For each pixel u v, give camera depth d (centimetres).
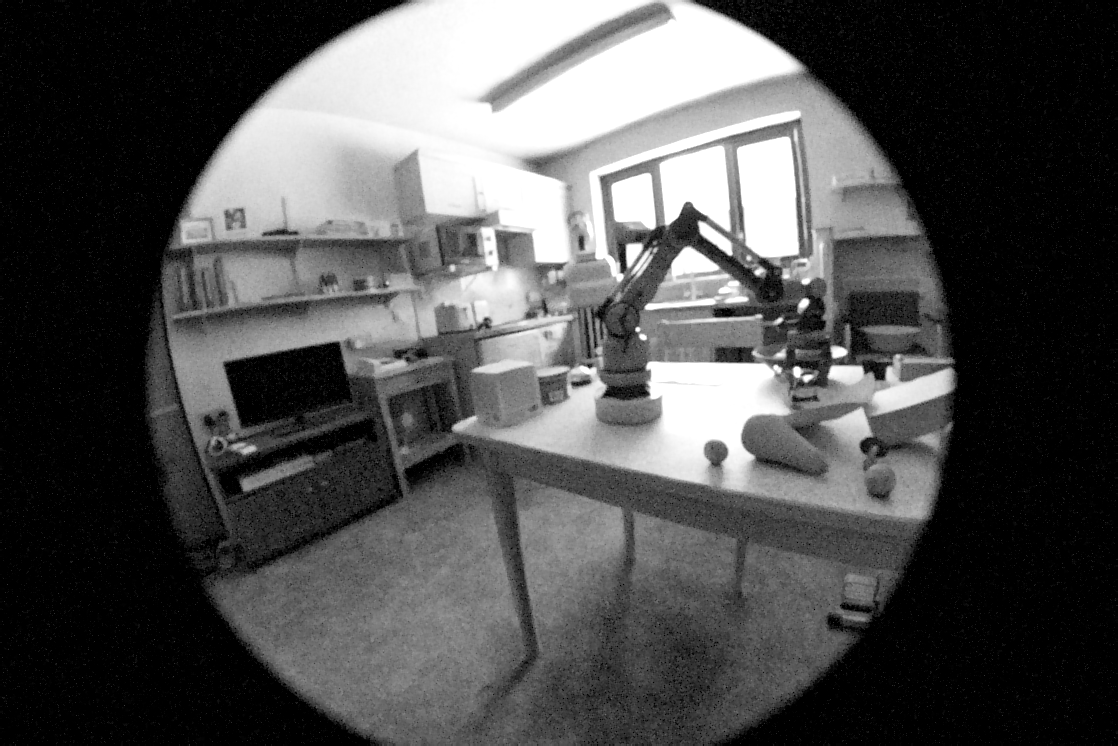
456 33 142.9
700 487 44.9
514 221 252.9
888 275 194.3
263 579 135.5
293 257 182.5
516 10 132.3
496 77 185.8
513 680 89.1
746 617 97.7
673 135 255.8
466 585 128.3
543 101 219.2
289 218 178.8
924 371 66.1
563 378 90.2
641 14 139.6
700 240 63.5
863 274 204.0
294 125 173.8
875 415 44.2
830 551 40.9
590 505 171.7
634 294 67.7
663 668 86.9
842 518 34.6
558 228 313.1
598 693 82.7
